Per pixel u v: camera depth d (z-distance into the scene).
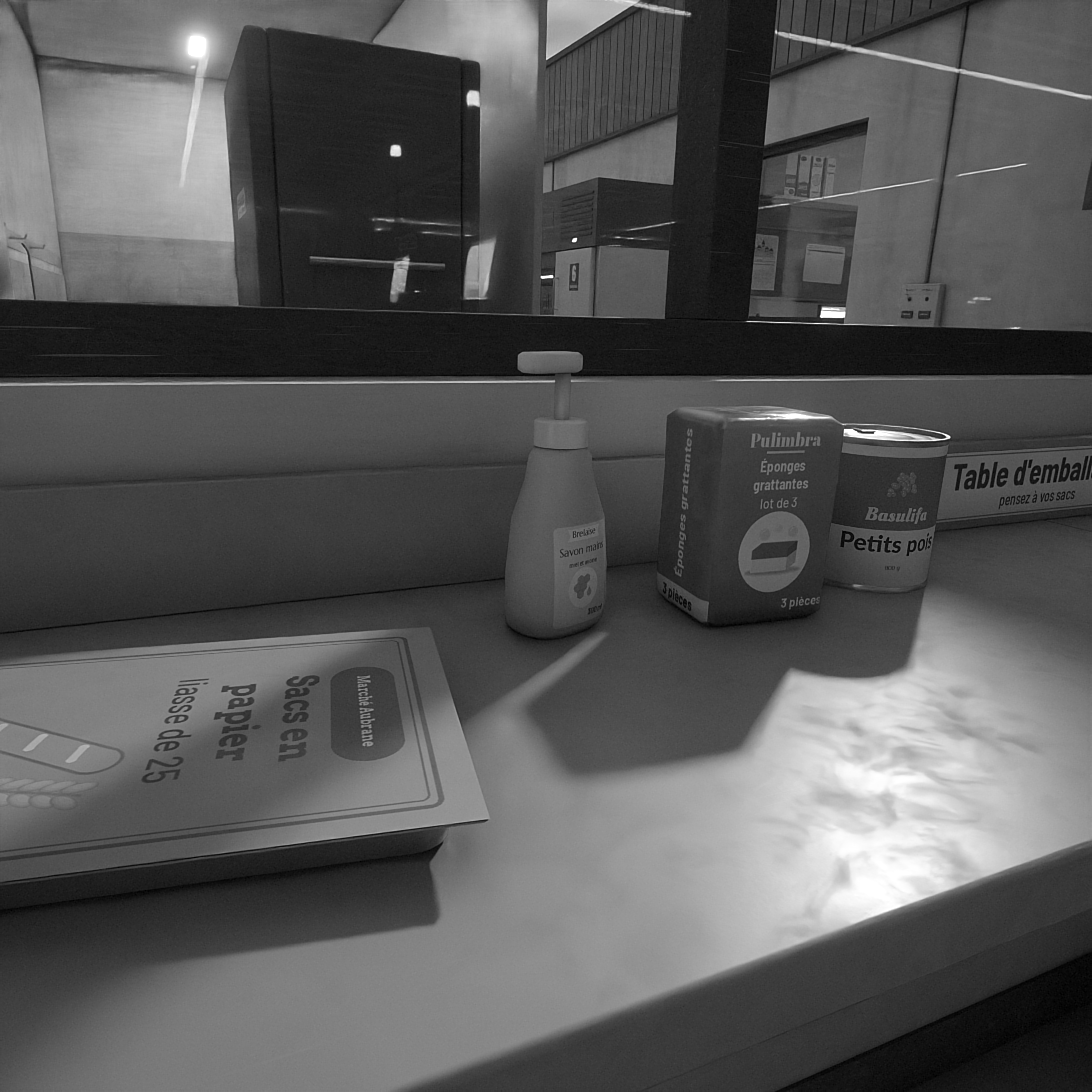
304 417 0.565
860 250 4.591
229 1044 0.229
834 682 0.472
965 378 0.836
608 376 0.717
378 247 2.697
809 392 0.740
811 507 0.546
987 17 3.788
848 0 4.461
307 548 0.572
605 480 0.656
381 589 0.602
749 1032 0.268
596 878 0.301
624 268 6.111
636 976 0.256
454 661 0.487
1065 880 0.326
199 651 0.434
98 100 5.739
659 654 0.505
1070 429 0.901
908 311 4.268
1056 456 0.875
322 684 0.399
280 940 0.267
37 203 4.941
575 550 0.511
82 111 5.718
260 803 0.304
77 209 5.852
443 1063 0.225
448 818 0.298
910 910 0.290
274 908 0.281
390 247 2.712
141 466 0.532
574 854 0.314
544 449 0.503
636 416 0.673
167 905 0.281
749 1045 0.270
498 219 3.228
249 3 4.505
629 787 0.360
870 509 0.620
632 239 6.076
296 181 2.547
